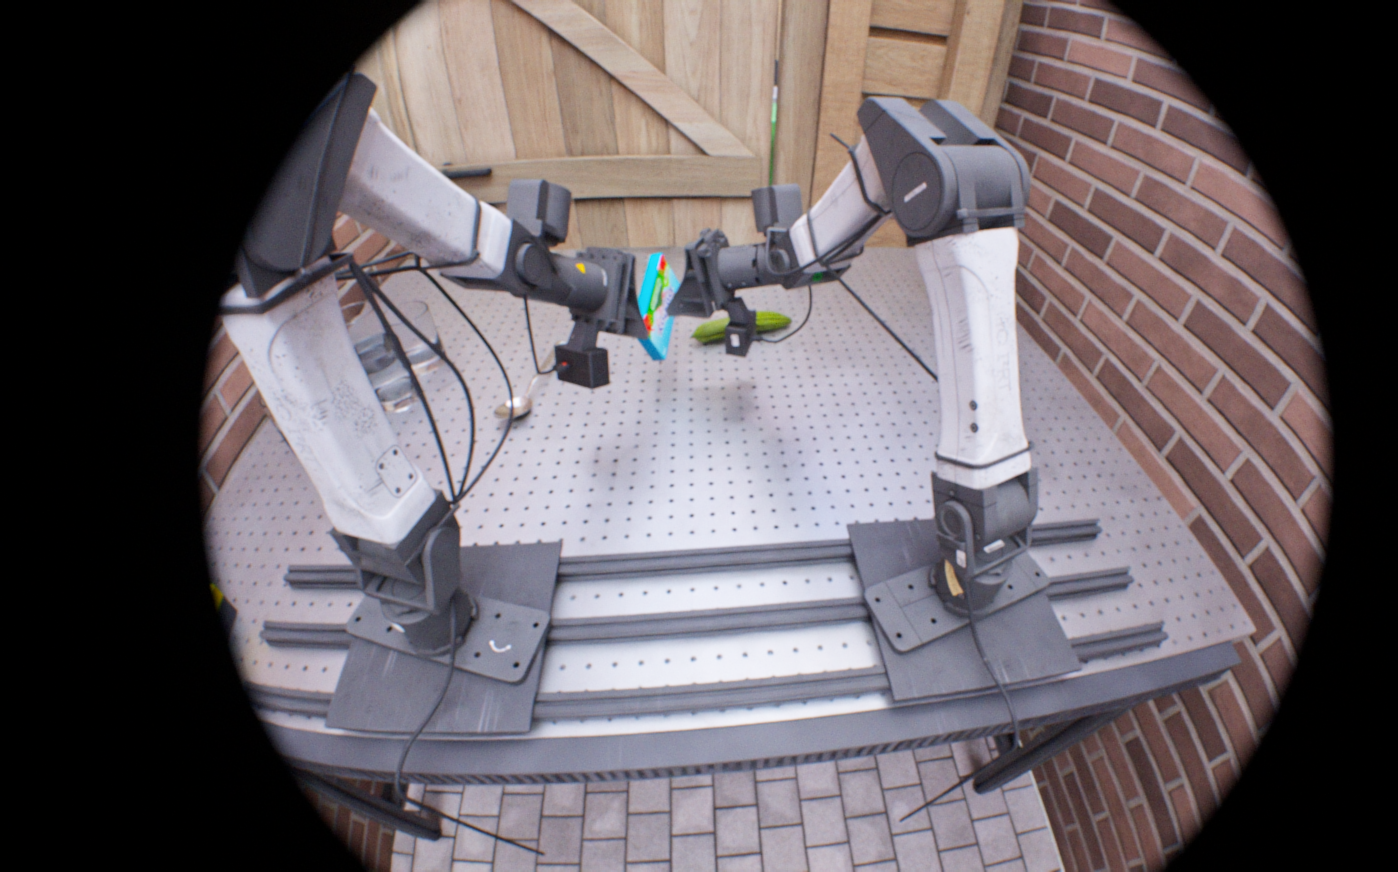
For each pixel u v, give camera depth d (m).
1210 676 0.487
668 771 0.431
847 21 0.933
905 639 0.456
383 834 0.912
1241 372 0.618
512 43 0.951
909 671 0.444
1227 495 0.652
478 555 0.507
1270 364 0.568
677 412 0.728
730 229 1.314
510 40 0.945
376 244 1.053
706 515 0.595
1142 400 0.813
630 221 1.270
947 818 1.068
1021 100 1.064
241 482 0.585
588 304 0.574
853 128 1.088
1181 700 0.720
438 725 0.385
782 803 1.086
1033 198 1.070
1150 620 0.514
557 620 0.469
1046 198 1.025
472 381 0.761
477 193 1.148
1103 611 0.522
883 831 1.048
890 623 0.467
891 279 1.087
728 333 0.706
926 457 0.685
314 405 0.263
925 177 0.333
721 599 0.517
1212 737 0.646
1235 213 0.589
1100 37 0.775
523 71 0.995
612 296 0.581
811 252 0.527
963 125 0.359
